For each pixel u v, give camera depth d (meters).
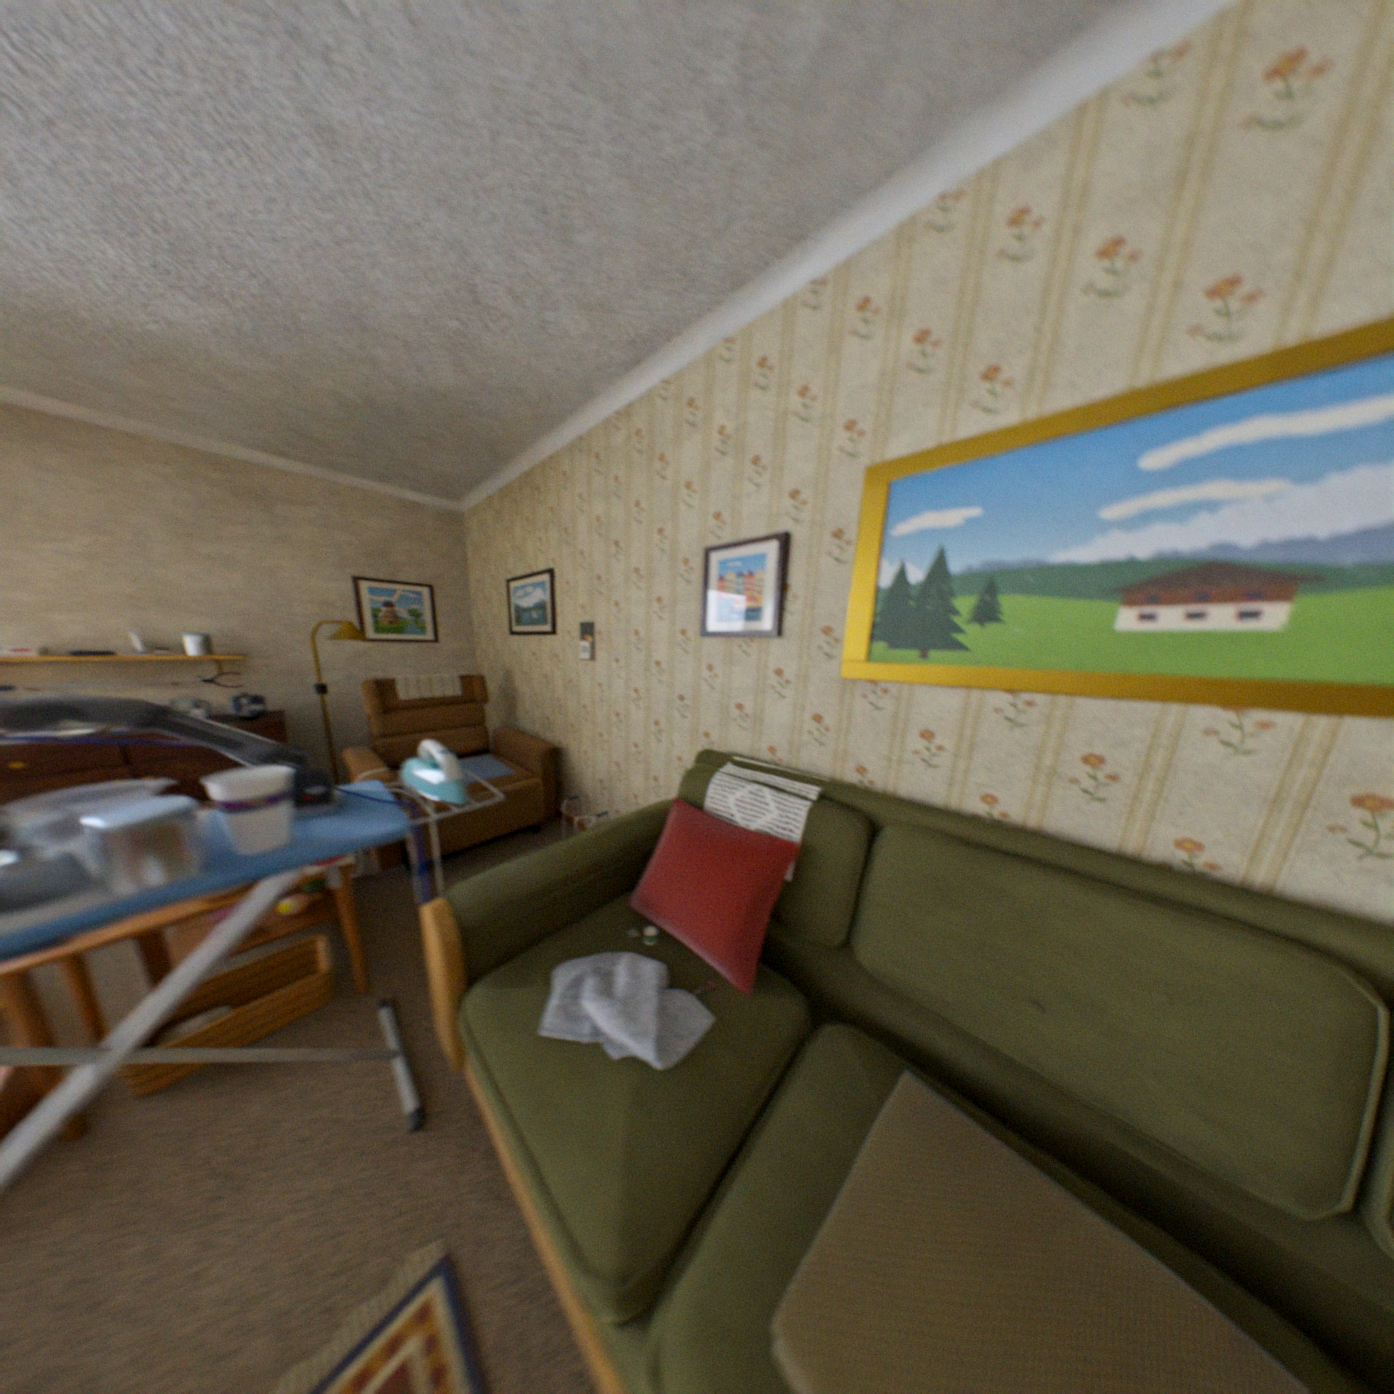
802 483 0.994
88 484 1.621
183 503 1.802
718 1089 0.599
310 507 2.105
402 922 1.365
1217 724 0.596
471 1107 0.830
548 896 0.912
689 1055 0.643
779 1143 0.538
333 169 0.750
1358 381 0.482
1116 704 0.667
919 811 0.815
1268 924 0.518
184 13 0.565
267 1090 0.853
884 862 0.775
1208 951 0.506
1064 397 0.662
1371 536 0.489
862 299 0.849
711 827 0.954
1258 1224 0.460
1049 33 0.567
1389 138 0.456
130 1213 0.668
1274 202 0.510
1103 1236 0.423
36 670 1.606
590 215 0.822
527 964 0.822
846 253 0.857
